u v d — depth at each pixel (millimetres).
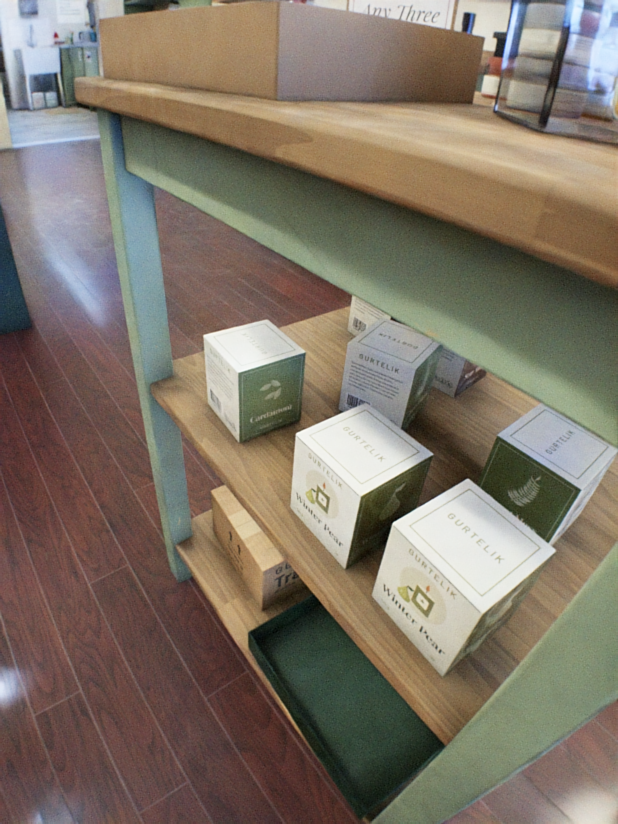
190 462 1133
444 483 498
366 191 190
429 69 319
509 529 334
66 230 2377
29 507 995
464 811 605
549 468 386
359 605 384
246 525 719
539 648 210
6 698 687
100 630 796
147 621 817
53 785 598
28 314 1563
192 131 281
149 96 311
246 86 273
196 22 286
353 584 399
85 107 6734
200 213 2691
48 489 1038
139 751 651
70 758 631
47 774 609
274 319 1728
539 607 387
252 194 296
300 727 584
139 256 513
